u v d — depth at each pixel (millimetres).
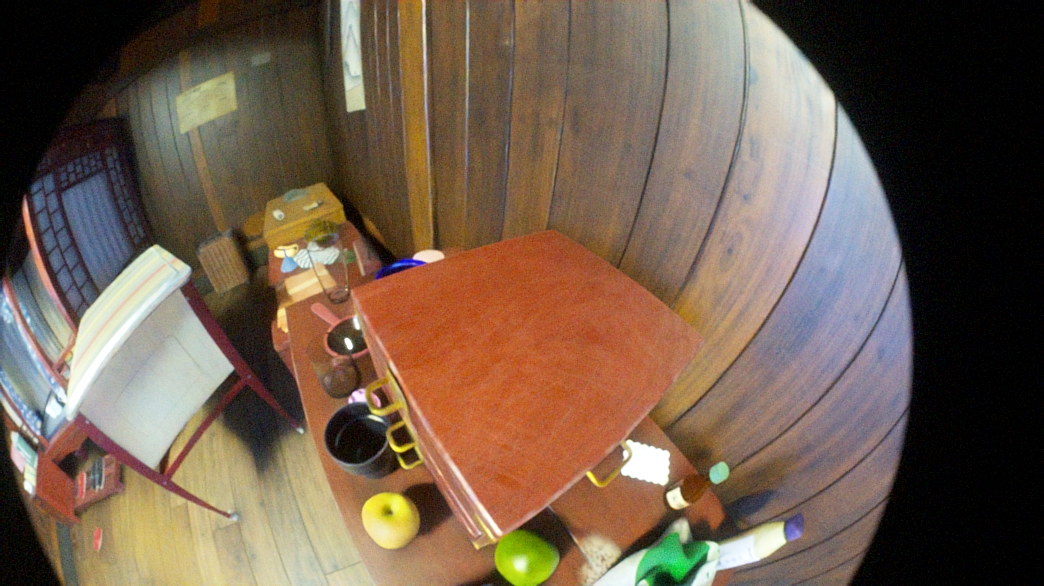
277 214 1428
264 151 1607
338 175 2068
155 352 477
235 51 763
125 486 782
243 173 1622
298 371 485
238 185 1663
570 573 269
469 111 504
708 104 142
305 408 434
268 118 1419
